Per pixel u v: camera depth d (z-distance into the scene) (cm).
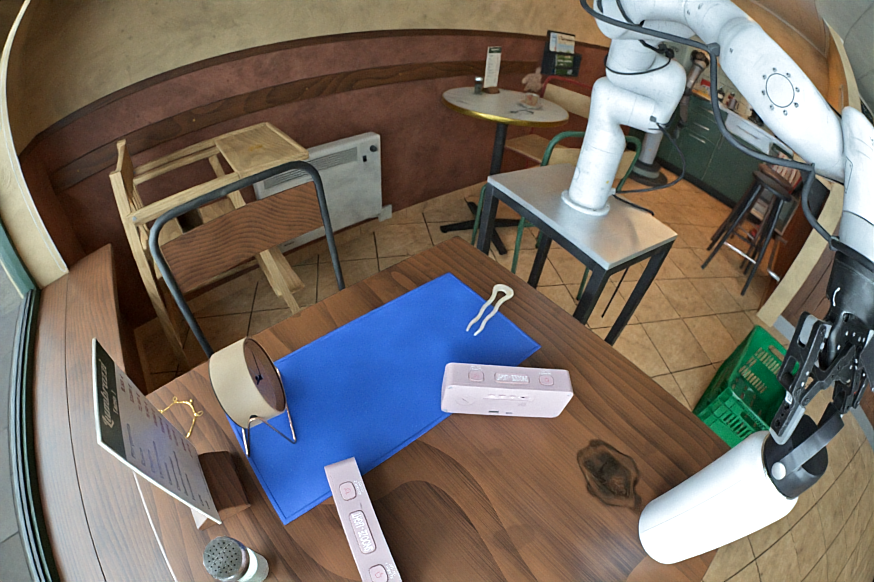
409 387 50.8
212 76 101.2
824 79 118.5
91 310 74.2
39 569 31.3
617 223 78.3
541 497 41.1
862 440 109.4
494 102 150.0
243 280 167.7
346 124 149.7
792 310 154.2
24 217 64.2
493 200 92.6
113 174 66.3
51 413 54.7
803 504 97.0
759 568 84.5
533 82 199.0
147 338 148.1
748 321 170.8
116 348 67.0
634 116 61.0
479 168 223.5
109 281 81.3
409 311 60.2
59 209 87.7
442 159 199.5
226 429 45.2
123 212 73.2
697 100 242.5
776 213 147.9
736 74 18.4
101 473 49.1
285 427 45.9
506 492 41.5
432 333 57.3
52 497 43.7
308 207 86.5
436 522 39.1
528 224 135.4
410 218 213.6
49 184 80.4
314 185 84.3
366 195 172.4
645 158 274.3
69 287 79.9
